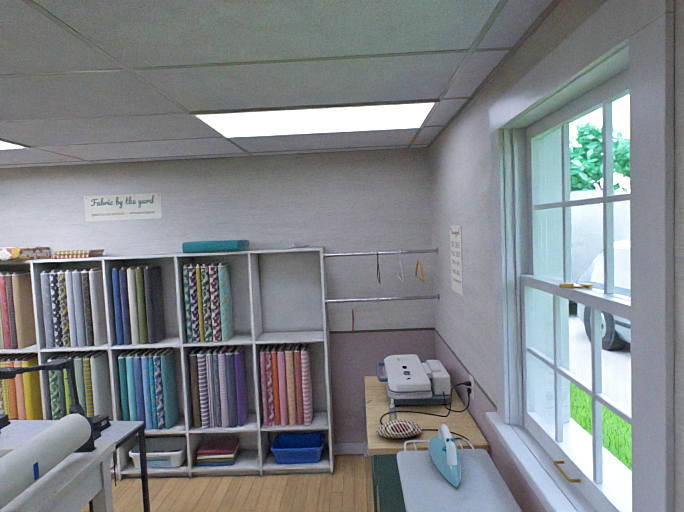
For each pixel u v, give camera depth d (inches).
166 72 66.95
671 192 33.61
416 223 143.57
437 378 104.56
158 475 139.20
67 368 94.24
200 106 85.58
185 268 135.25
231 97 80.74
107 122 94.34
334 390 147.60
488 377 85.44
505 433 70.86
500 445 79.68
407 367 111.23
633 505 39.29
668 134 33.36
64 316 137.33
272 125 101.83
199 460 138.99
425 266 144.33
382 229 143.98
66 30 52.02
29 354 144.11
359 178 143.18
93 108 83.78
